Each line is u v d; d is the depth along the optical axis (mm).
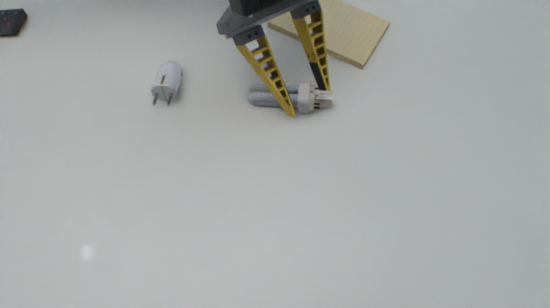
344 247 411
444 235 415
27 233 416
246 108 491
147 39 548
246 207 433
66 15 579
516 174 448
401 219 425
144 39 548
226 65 523
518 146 466
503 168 452
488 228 417
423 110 490
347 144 468
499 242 409
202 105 494
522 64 530
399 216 426
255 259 406
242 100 497
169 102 473
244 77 513
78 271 398
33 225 421
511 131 476
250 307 384
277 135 473
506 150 463
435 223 422
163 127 480
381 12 571
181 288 392
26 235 415
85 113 491
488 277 392
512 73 521
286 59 527
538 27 569
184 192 441
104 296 386
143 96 501
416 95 500
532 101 499
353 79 512
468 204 431
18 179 447
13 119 489
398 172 451
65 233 417
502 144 467
